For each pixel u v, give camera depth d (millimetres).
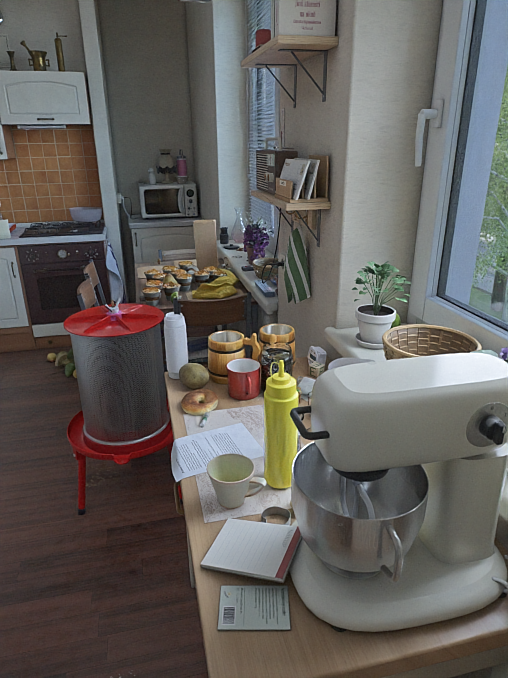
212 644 683
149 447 2020
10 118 3446
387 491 818
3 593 1750
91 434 2009
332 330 1500
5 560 1888
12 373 3424
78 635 1598
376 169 1355
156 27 4116
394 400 627
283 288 2033
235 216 3460
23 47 3567
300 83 1611
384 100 1292
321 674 644
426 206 1346
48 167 3880
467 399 647
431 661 683
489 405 655
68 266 3631
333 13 1279
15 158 3805
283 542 799
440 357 731
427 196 1337
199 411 1242
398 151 1350
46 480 2334
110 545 1953
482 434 662
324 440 661
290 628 701
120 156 4409
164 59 4213
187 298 2494
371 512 695
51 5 3515
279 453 946
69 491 2259
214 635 696
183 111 4393
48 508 2155
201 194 4261
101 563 1870
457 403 645
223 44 3056
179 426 1207
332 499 842
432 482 770
